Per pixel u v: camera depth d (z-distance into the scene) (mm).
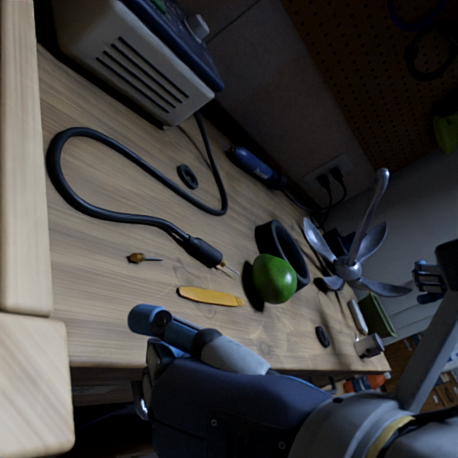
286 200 1001
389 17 704
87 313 267
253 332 465
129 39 404
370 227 1210
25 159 145
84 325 260
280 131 910
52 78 377
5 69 162
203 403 167
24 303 115
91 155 367
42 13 425
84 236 303
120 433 1139
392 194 1206
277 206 886
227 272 488
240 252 558
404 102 916
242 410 158
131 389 437
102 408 930
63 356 117
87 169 350
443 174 1146
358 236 833
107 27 386
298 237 906
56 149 316
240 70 734
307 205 1216
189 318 367
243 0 623
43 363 110
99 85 452
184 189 505
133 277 328
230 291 468
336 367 660
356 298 1132
